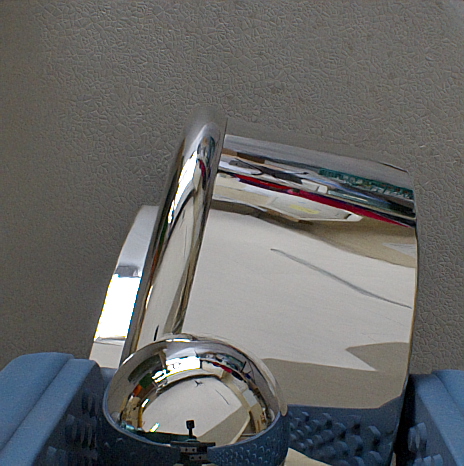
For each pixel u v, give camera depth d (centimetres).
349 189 11.0
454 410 9.1
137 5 18.0
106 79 17.7
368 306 9.9
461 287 17.6
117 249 17.3
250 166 10.9
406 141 17.9
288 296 9.9
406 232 10.6
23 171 17.4
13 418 8.3
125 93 17.7
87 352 17.0
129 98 17.7
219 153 11.0
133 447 8.0
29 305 17.0
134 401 8.1
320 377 9.6
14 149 17.4
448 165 17.9
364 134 17.9
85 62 17.7
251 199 10.5
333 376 9.7
